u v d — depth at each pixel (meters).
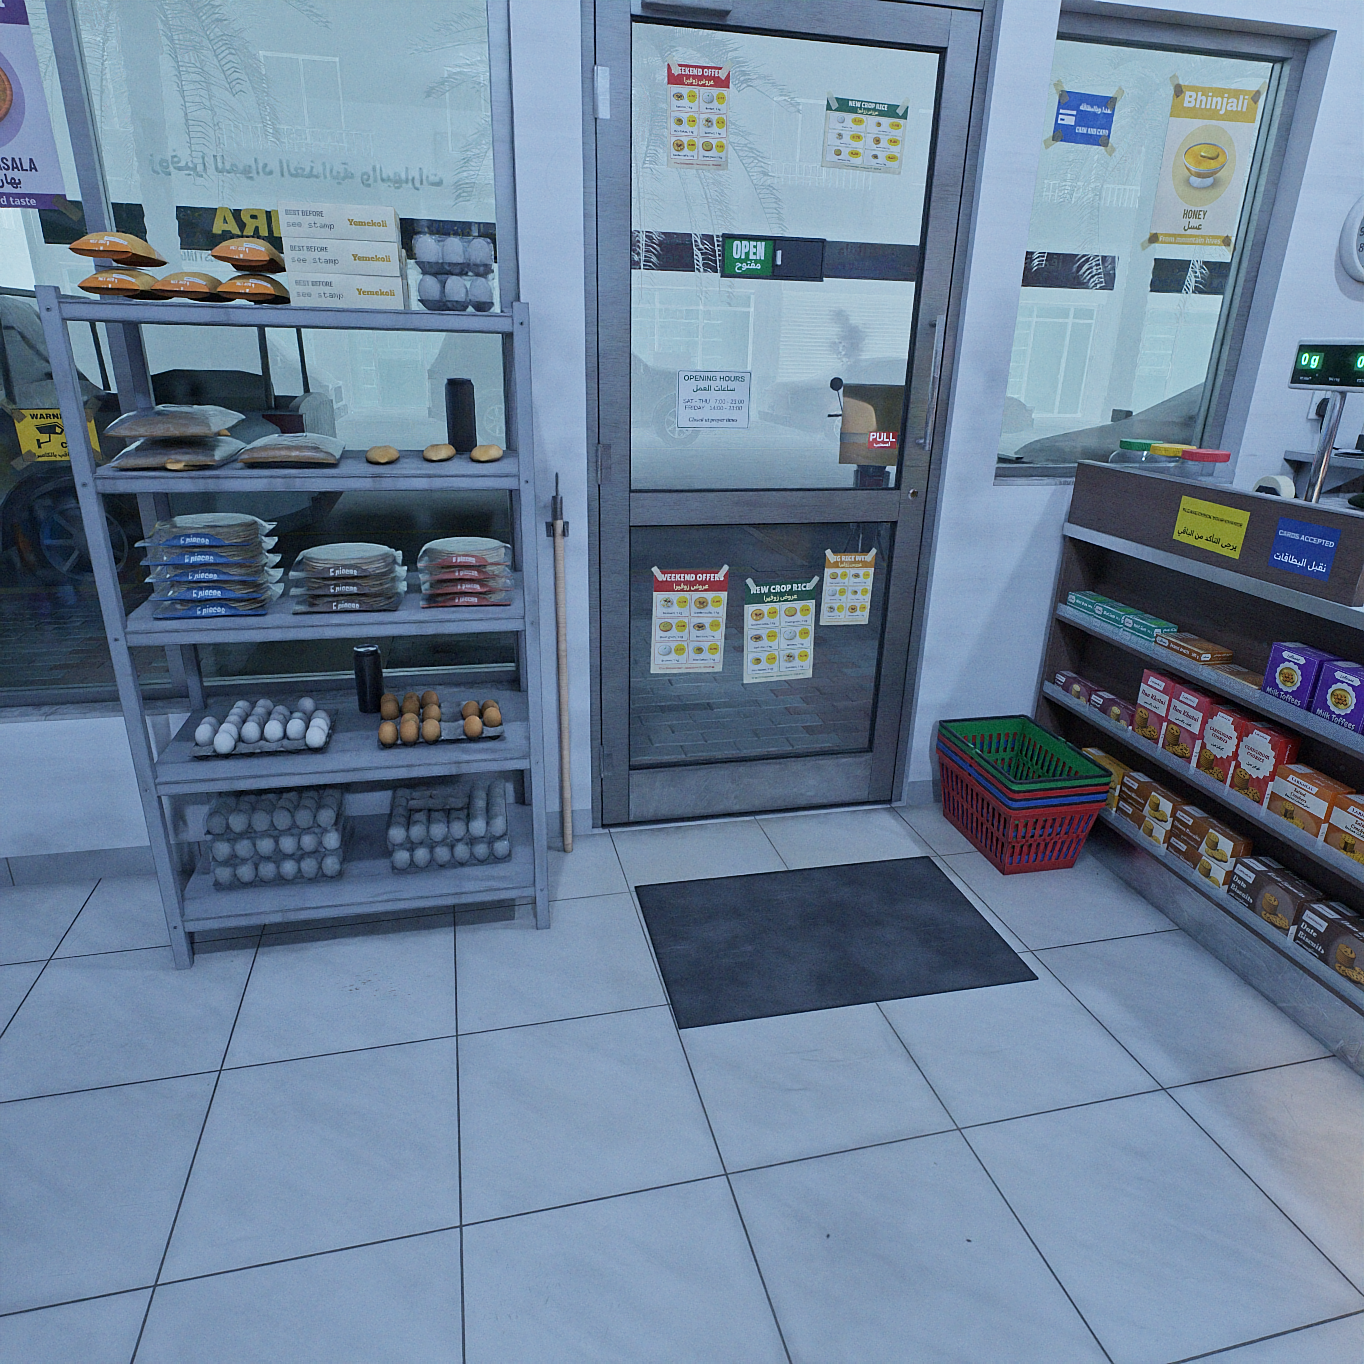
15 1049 1.827
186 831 2.416
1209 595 2.292
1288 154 2.507
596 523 2.401
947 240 2.347
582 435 2.286
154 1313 1.342
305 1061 1.816
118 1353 1.288
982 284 2.376
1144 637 2.381
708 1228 1.493
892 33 2.152
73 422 1.649
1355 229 2.508
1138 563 2.532
